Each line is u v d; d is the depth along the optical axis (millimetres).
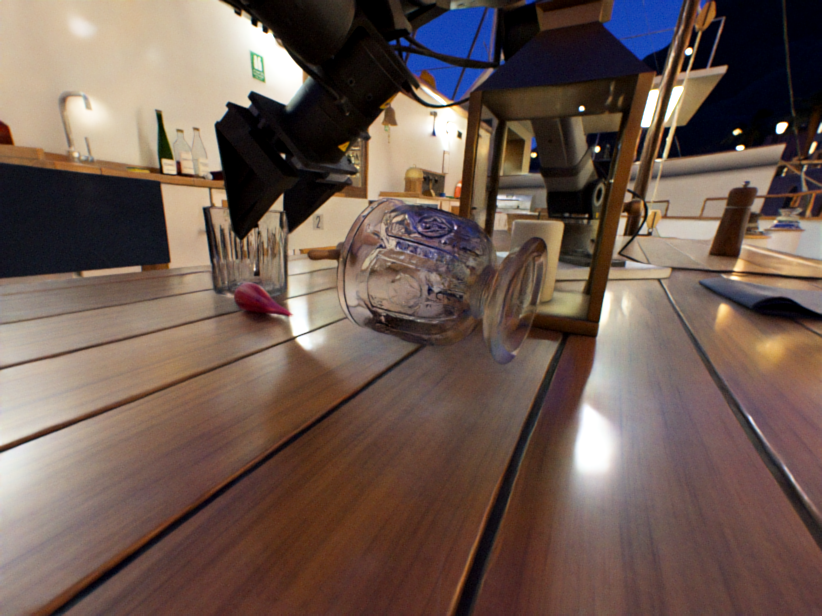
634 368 284
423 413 204
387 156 4597
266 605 111
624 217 6610
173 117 2460
